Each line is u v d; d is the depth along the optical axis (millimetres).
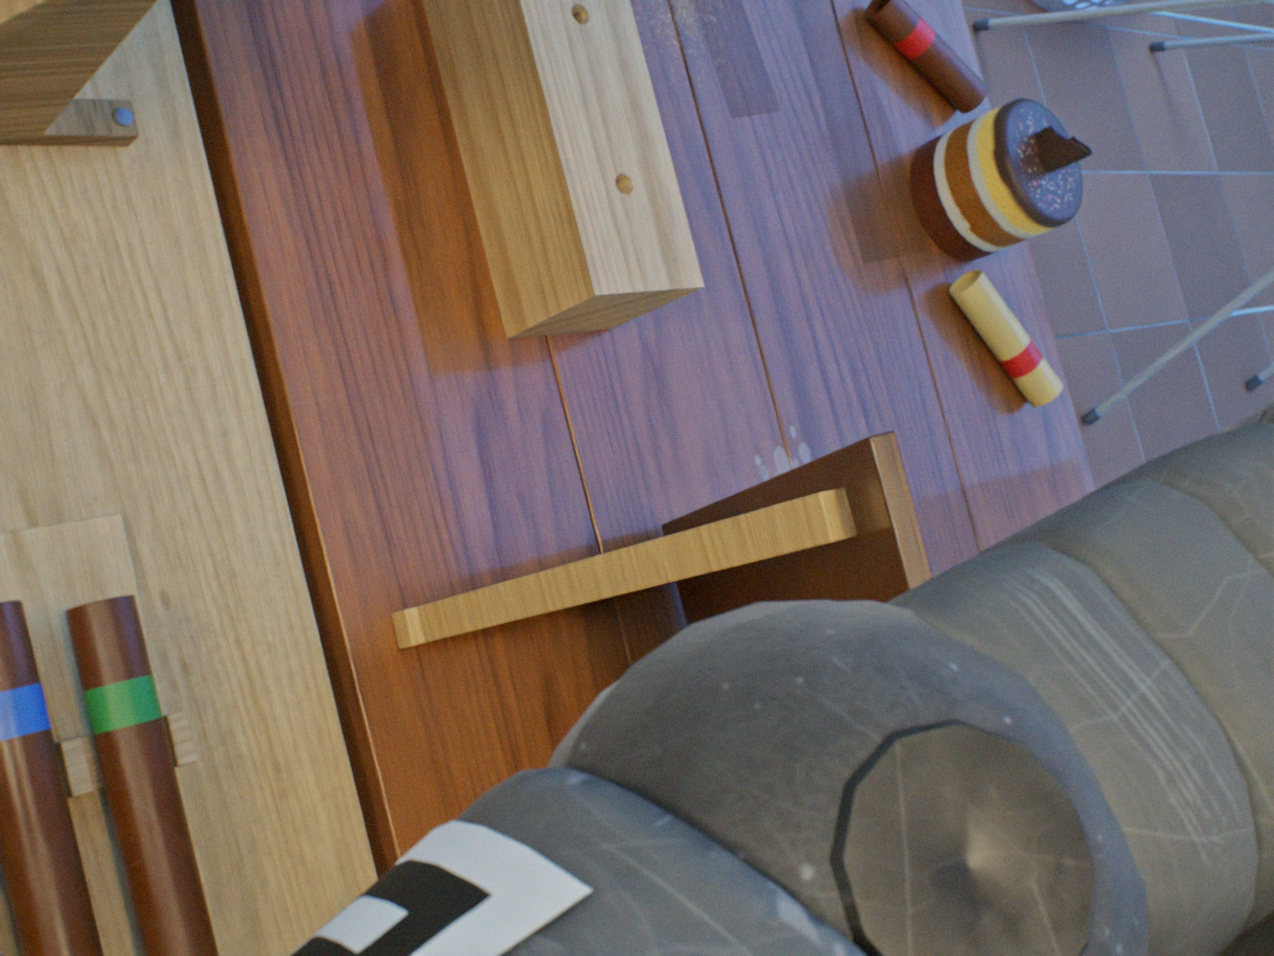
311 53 678
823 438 851
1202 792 64
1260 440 76
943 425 927
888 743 58
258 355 646
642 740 61
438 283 697
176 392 601
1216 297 2921
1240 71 3224
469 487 684
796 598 545
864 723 58
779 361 840
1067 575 68
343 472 643
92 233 591
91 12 484
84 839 534
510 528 694
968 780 58
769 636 64
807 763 57
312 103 673
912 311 931
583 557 719
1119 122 2818
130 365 590
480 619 604
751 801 57
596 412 744
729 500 604
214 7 650
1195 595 69
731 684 61
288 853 590
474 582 675
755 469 809
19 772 492
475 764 655
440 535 668
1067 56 2743
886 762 57
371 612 637
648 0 834
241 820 580
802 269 871
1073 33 2777
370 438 655
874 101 953
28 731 496
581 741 65
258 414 622
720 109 854
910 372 916
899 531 436
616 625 723
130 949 536
